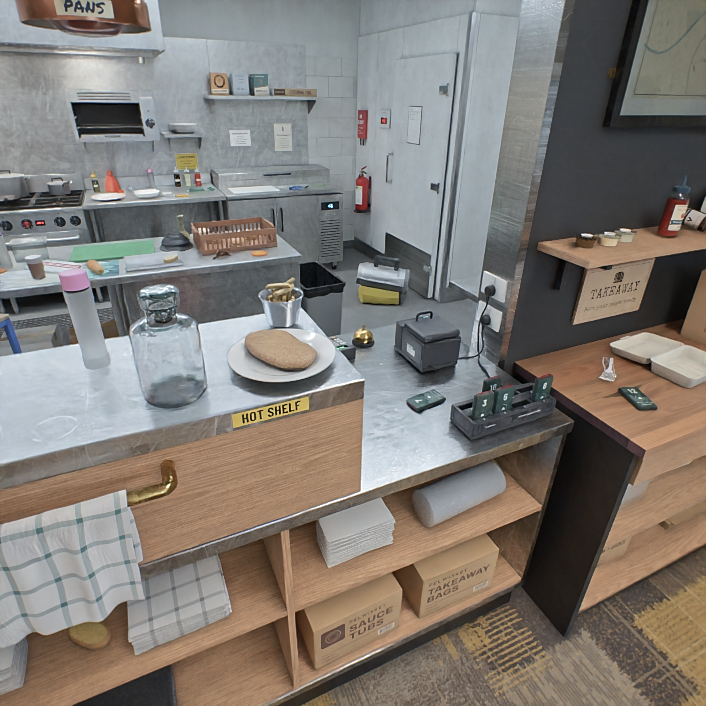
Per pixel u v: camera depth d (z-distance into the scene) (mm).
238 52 4627
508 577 1723
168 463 849
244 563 1340
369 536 1347
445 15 3729
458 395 1487
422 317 1718
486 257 1603
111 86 4326
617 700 1553
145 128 4196
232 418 872
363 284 4365
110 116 4400
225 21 4479
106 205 4023
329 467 1041
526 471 1586
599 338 1847
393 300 4403
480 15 3466
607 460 1403
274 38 4710
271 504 1016
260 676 1418
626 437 1318
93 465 796
